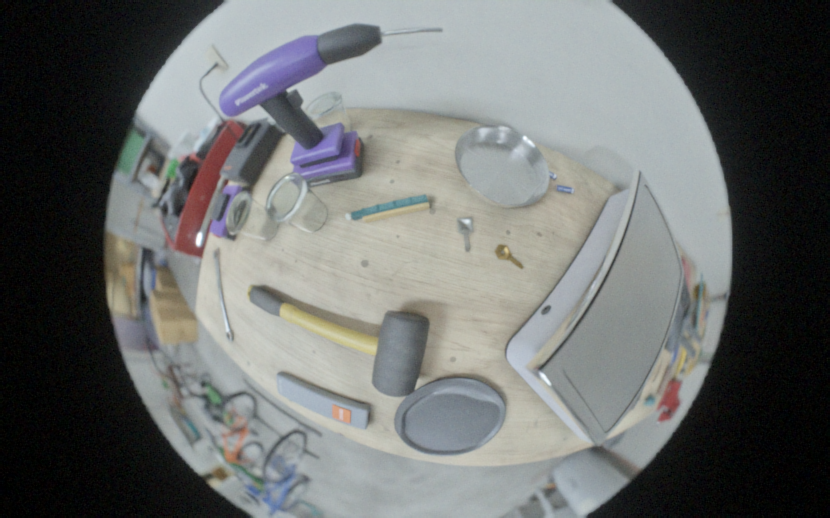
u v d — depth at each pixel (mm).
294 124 182
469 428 204
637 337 111
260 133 286
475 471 796
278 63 88
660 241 129
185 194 269
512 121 283
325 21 127
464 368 234
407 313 242
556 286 227
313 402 214
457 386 220
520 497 568
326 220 291
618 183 267
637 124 121
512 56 158
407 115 327
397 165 302
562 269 251
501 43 143
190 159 292
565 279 217
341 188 301
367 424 208
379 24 146
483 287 255
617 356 112
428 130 315
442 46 178
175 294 1127
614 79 89
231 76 183
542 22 79
